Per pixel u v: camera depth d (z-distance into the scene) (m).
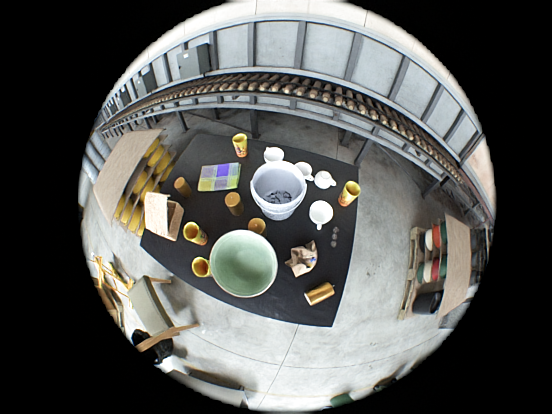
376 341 0.970
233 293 0.474
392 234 1.567
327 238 0.736
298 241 0.723
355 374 0.725
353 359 0.876
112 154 0.769
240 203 0.696
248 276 0.631
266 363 0.879
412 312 0.979
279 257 0.687
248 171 0.869
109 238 1.136
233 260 0.652
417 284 1.142
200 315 1.067
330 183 0.836
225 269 0.592
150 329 0.499
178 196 0.776
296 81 1.091
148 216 0.575
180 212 0.703
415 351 0.680
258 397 0.517
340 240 0.735
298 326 1.125
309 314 0.575
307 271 0.652
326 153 1.995
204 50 0.760
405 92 0.835
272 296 0.607
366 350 0.923
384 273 1.366
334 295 0.617
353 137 2.215
